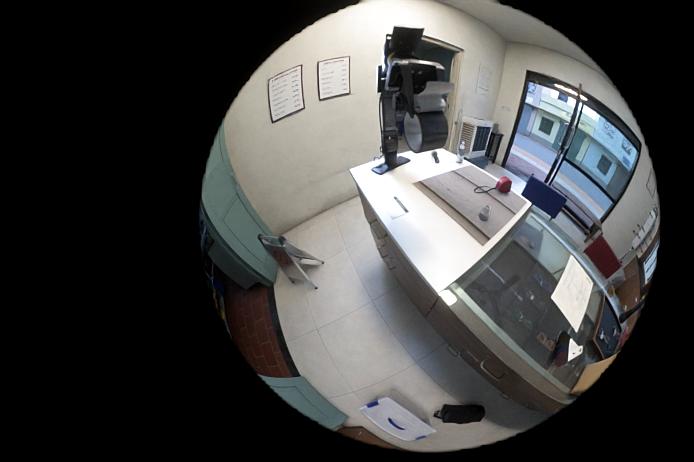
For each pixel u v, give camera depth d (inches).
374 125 53.51
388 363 26.79
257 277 25.55
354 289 41.22
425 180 21.81
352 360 25.16
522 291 18.74
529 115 303.00
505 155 108.05
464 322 9.80
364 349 28.57
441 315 16.91
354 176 22.01
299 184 46.03
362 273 45.55
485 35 32.28
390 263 32.69
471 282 19.17
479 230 15.91
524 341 13.14
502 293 18.69
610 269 18.11
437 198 19.06
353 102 40.09
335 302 36.80
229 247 13.10
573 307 9.07
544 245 59.22
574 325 7.56
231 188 13.99
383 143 19.80
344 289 40.52
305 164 43.30
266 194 35.00
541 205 38.01
